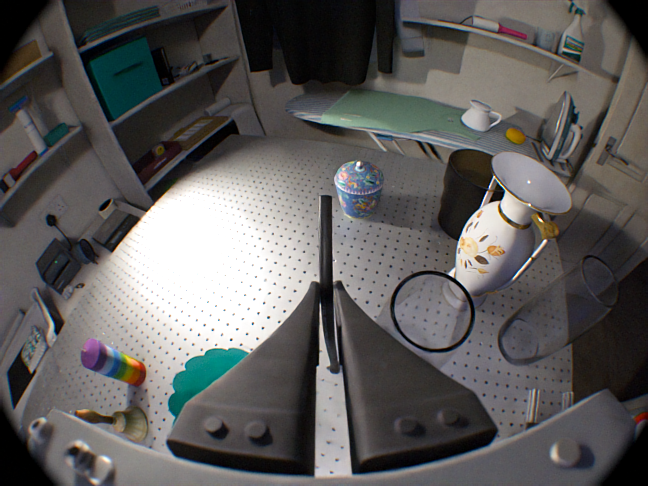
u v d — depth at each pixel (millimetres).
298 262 571
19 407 302
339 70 881
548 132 695
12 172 407
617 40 332
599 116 625
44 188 632
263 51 872
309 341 77
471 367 387
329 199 135
